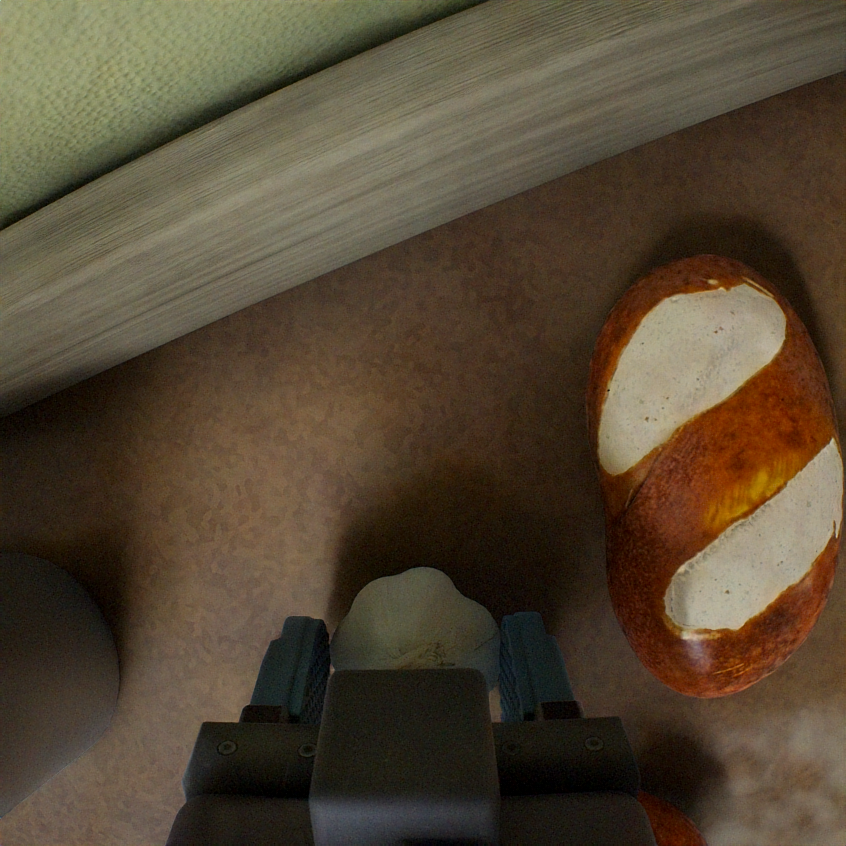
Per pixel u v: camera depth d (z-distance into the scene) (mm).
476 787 113
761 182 227
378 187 182
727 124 229
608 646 230
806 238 224
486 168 199
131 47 142
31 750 198
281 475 248
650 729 227
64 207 165
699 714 225
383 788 113
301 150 157
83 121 161
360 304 245
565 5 149
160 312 215
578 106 176
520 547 235
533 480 235
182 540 253
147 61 149
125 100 160
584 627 231
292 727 157
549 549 234
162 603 253
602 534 232
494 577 236
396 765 118
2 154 159
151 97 163
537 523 235
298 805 134
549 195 237
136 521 255
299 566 246
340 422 245
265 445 249
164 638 253
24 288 166
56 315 180
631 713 228
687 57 166
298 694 178
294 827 129
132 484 256
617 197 234
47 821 259
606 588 231
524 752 146
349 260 240
